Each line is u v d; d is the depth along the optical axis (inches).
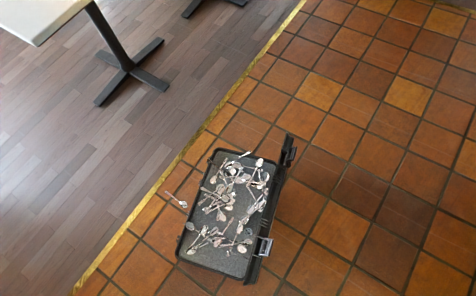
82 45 73.20
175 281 47.13
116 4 79.04
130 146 58.96
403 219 48.11
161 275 47.71
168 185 54.55
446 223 47.22
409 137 54.33
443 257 45.09
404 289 43.74
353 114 57.55
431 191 49.64
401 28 66.20
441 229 46.90
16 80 70.02
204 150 57.06
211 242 44.34
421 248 45.98
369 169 52.36
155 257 49.05
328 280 45.17
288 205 50.90
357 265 45.71
